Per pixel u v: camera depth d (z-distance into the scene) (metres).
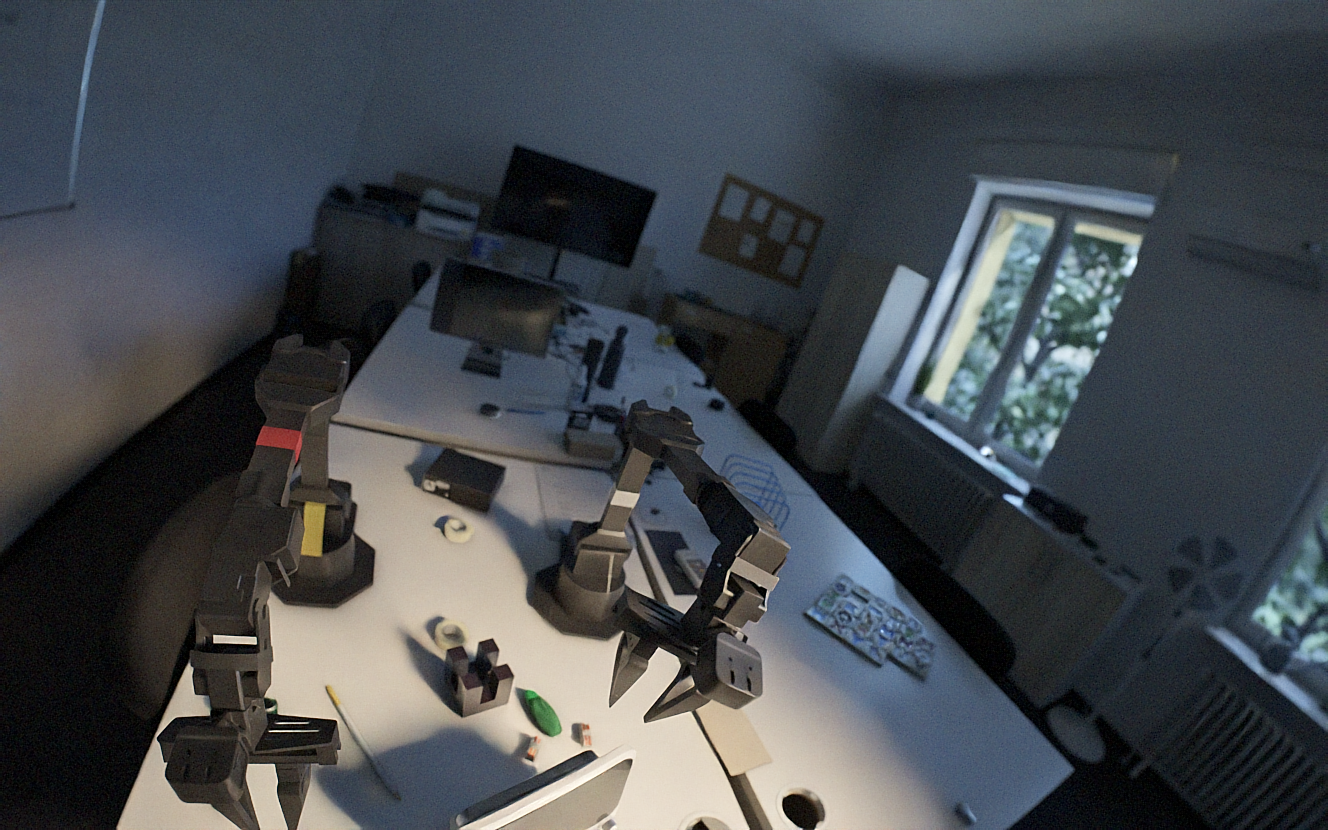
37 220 0.702
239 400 2.008
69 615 0.735
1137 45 1.798
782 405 4.682
